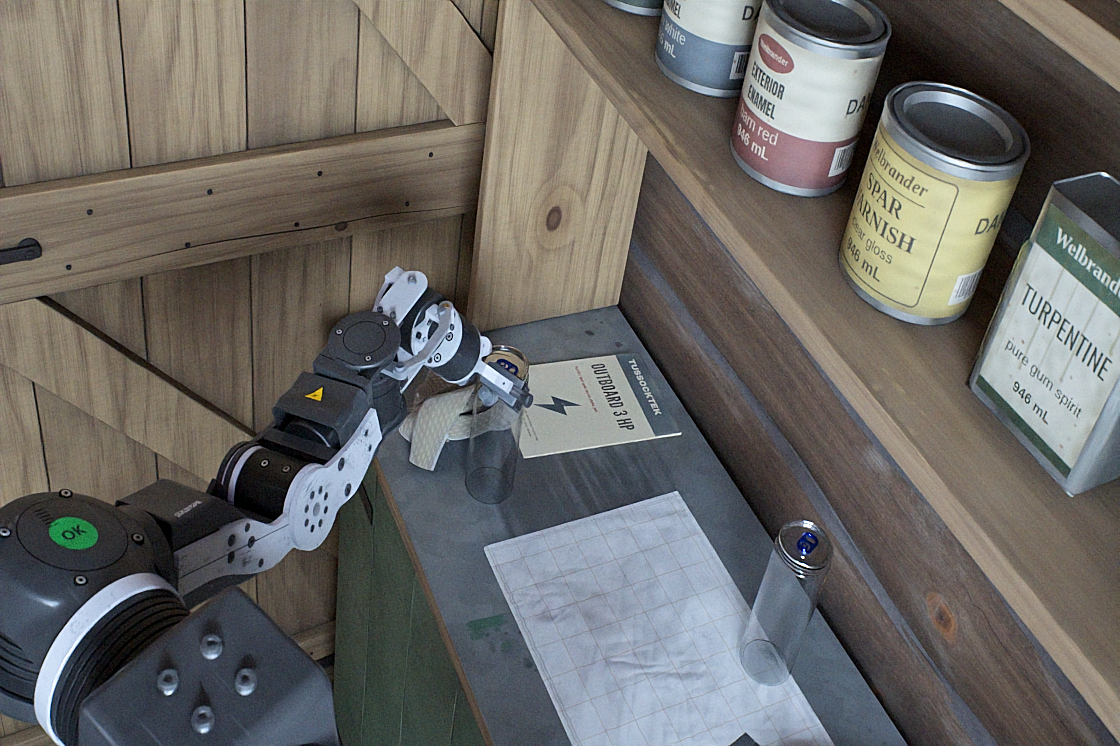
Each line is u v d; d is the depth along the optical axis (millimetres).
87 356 1425
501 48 1308
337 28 1374
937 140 839
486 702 1143
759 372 1369
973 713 1138
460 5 1440
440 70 1452
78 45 1237
